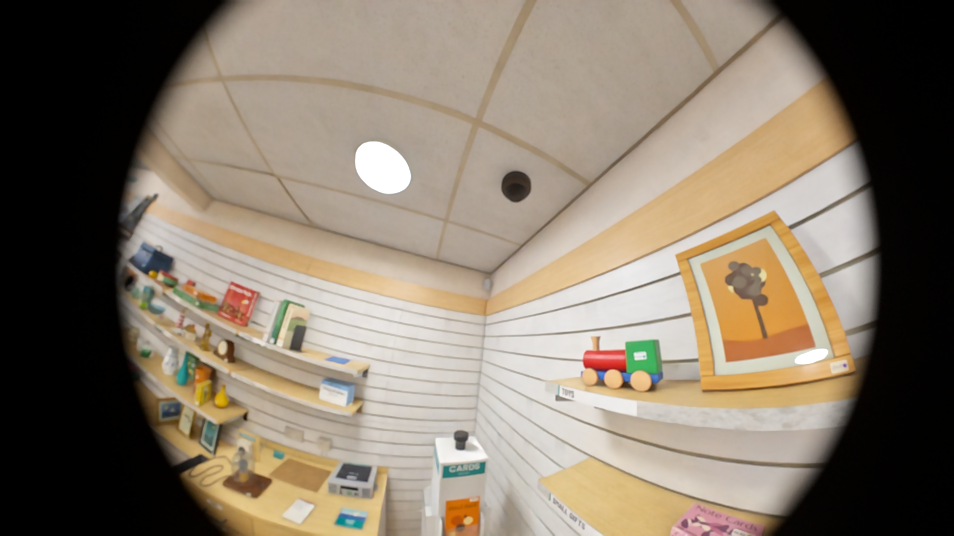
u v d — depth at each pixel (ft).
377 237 3.966
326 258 3.536
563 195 2.461
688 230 0.944
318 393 2.279
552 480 0.846
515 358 2.866
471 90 1.283
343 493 1.313
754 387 0.285
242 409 1.259
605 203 1.924
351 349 3.114
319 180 2.204
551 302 2.413
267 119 1.033
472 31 0.808
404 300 4.076
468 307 4.697
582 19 0.635
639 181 1.493
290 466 1.236
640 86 0.976
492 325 4.236
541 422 1.821
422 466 2.664
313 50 0.635
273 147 1.424
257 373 1.695
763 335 0.336
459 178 2.318
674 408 0.442
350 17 0.515
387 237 3.938
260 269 2.542
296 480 1.056
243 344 1.827
